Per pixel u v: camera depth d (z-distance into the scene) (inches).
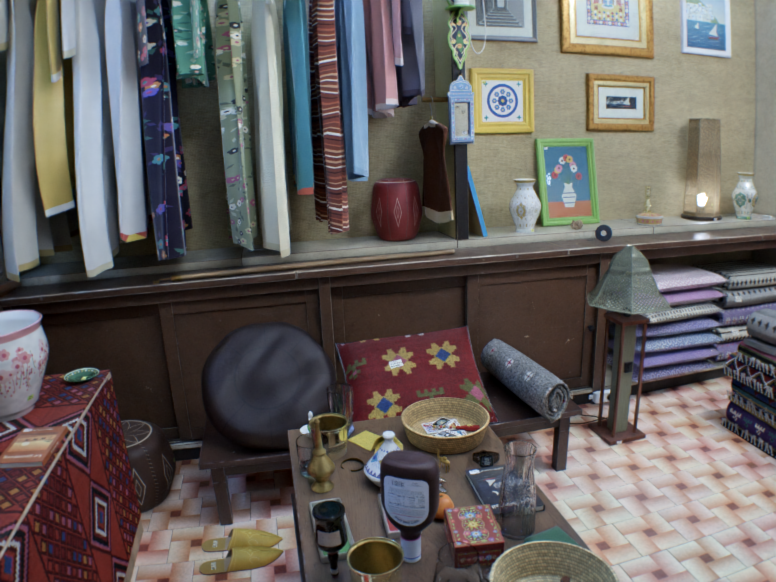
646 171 127.00
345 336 102.28
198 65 82.34
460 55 99.38
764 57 123.64
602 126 121.13
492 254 101.33
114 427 72.25
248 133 90.24
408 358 86.42
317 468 52.46
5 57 89.70
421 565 42.85
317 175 104.48
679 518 76.24
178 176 92.14
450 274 101.25
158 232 83.80
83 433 59.83
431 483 40.62
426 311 104.39
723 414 105.00
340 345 91.26
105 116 86.94
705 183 131.28
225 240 111.23
